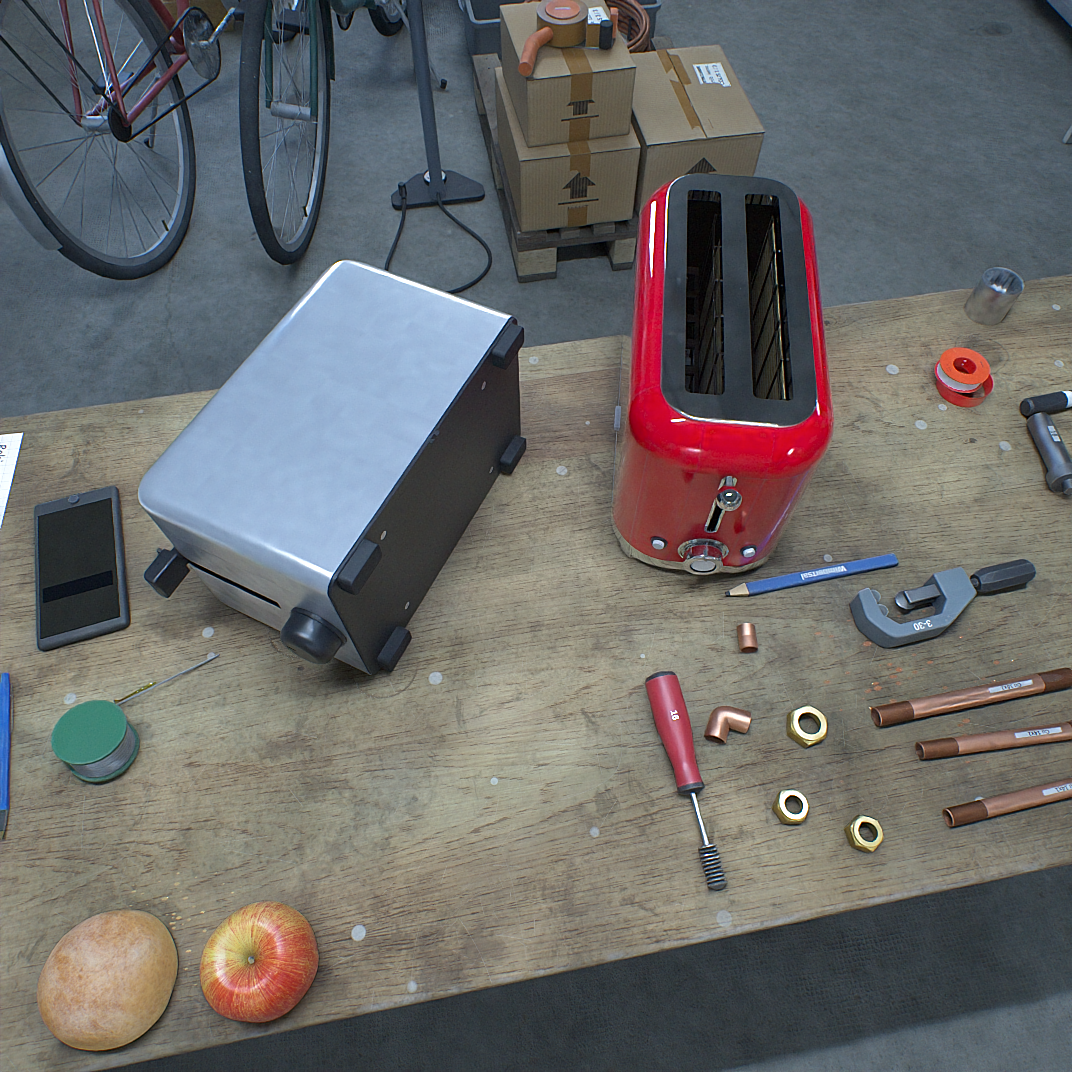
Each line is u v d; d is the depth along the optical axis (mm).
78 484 793
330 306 670
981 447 824
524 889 611
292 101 2456
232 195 2233
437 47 2610
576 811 640
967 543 766
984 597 738
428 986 578
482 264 2101
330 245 2134
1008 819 639
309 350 645
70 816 635
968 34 2671
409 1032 1241
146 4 1937
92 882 611
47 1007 530
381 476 584
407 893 609
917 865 621
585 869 618
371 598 617
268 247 1815
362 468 587
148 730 670
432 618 723
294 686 690
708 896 609
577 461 811
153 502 575
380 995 575
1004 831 634
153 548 758
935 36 2663
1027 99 2488
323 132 2155
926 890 613
